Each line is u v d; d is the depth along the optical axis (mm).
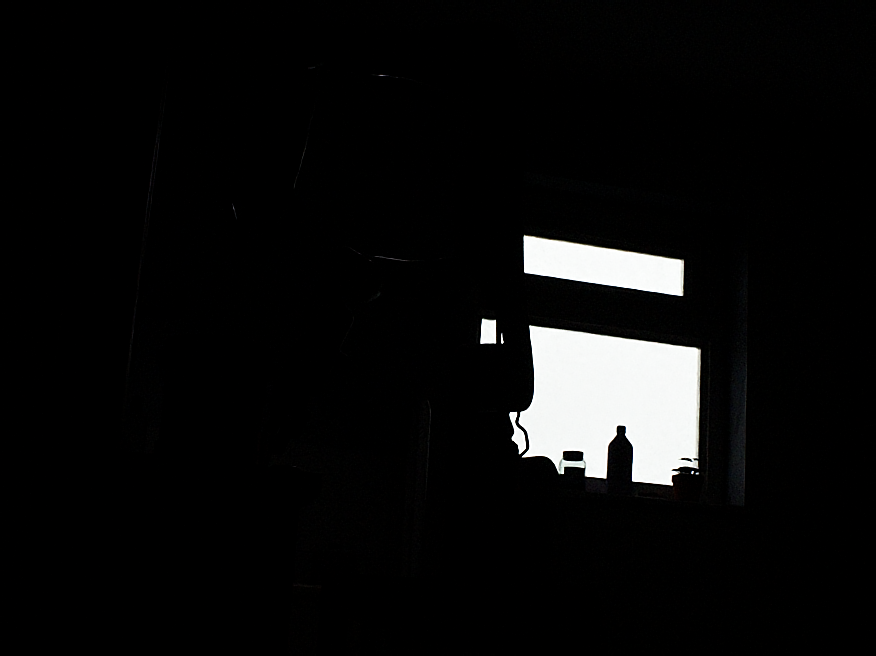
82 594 1015
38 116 964
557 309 4385
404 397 4048
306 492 2087
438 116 4273
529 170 4315
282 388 2402
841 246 4555
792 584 4239
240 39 4157
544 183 4400
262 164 2027
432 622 2300
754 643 4162
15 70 967
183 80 4081
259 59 4159
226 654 2011
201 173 4033
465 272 2601
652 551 4140
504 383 1819
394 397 4040
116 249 1079
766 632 4181
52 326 935
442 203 4213
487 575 1764
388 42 1821
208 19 4131
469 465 1800
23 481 907
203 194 4021
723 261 4582
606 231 4514
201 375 2134
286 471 2086
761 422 4331
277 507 2079
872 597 4185
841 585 4283
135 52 1119
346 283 2298
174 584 2013
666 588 4126
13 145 955
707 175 4475
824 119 4529
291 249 4055
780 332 4420
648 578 4118
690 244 4587
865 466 4329
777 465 4313
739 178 4505
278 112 1997
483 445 1803
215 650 2008
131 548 2008
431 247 4172
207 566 2032
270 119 2006
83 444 1040
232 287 3984
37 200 951
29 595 907
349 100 4207
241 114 4106
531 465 2658
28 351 927
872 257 4445
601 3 3887
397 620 2028
